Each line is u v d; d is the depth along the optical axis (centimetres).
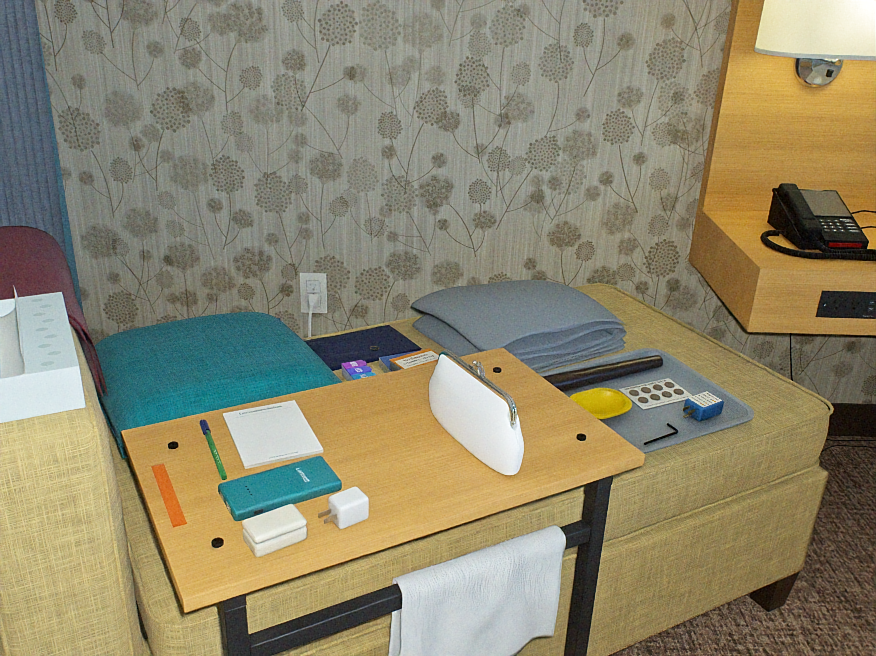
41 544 89.3
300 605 111.3
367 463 109.5
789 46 175.7
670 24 195.3
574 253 218.9
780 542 164.7
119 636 98.8
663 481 139.4
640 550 142.8
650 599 150.2
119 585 97.1
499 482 106.7
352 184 210.8
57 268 127.9
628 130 205.6
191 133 205.1
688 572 152.8
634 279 222.1
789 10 173.6
